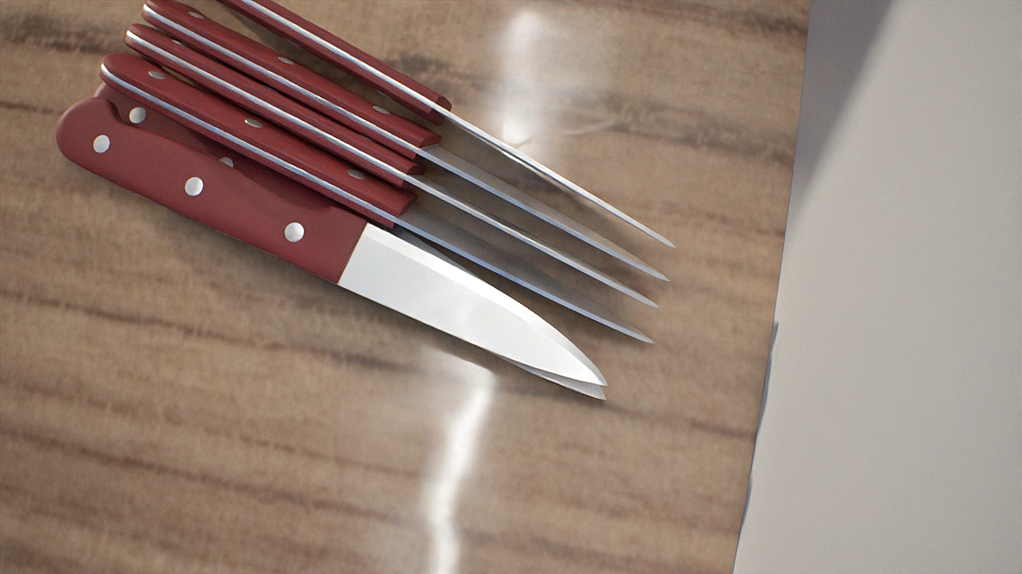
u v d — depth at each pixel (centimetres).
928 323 22.1
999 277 18.5
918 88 25.8
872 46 31.4
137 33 40.1
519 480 38.4
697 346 39.7
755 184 41.4
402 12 43.2
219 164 39.3
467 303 38.3
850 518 24.9
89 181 41.2
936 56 24.5
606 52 42.8
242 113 39.8
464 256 38.6
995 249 18.9
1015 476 16.1
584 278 40.3
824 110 37.3
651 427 38.9
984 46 21.1
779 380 36.7
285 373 39.3
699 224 40.9
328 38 40.0
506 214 41.0
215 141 40.6
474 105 42.1
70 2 43.5
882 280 26.4
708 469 38.5
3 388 39.0
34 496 37.9
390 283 38.6
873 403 25.1
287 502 38.1
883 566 21.6
